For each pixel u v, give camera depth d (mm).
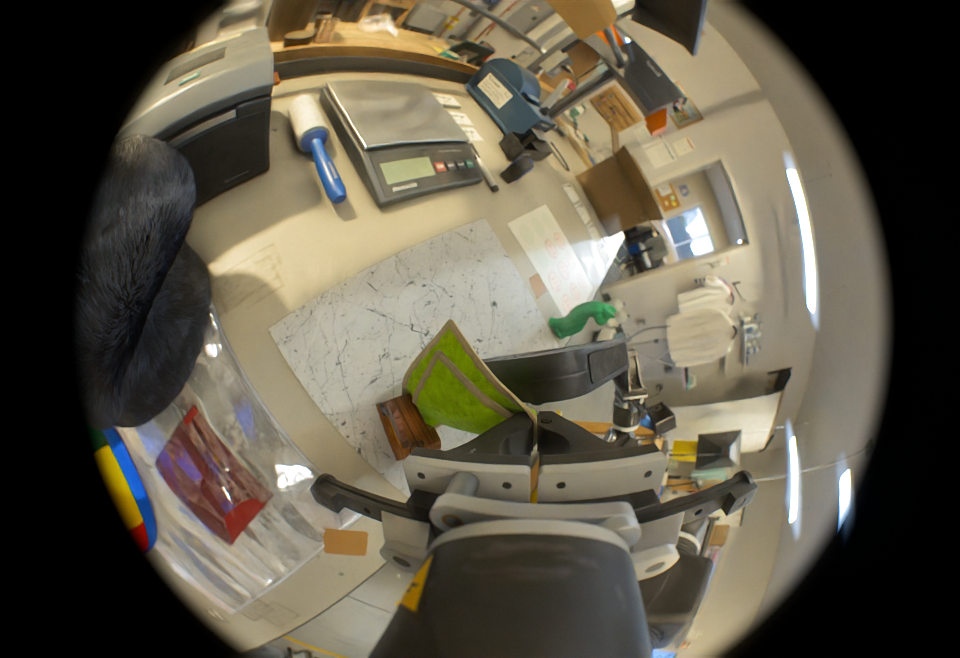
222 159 106
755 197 998
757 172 843
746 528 946
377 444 237
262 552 96
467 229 389
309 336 216
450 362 154
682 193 3254
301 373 203
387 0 565
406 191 306
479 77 459
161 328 60
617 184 742
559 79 646
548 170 673
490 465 66
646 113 537
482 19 1284
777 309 1229
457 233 374
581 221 727
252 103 82
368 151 255
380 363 263
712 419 2100
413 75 390
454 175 368
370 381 251
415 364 177
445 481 66
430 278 327
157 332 55
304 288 220
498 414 140
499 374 189
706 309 1346
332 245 248
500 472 62
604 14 128
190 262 94
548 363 156
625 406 353
